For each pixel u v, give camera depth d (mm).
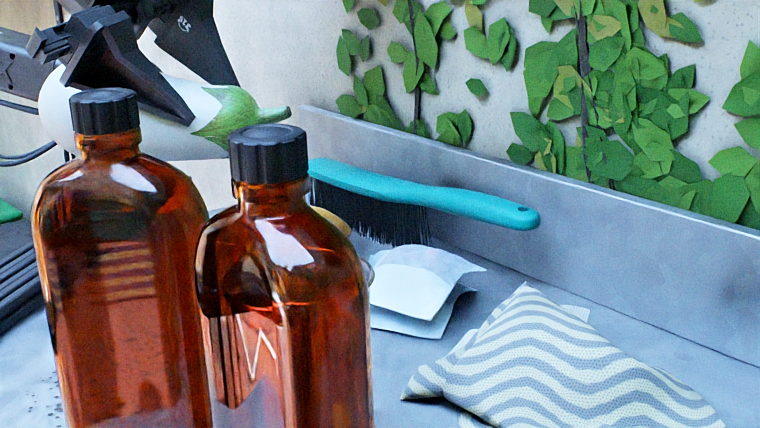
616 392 521
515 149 731
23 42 834
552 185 689
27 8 1626
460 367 544
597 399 521
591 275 679
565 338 542
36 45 536
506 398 521
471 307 682
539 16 683
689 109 594
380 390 572
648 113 620
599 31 635
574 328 549
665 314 633
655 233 623
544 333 549
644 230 630
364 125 865
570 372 528
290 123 1004
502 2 709
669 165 616
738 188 578
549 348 540
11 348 641
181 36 639
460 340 628
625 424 517
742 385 565
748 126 565
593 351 531
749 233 568
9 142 1930
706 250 594
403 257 676
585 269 682
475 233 773
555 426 510
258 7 999
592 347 533
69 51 558
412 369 596
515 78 717
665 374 542
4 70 826
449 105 787
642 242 634
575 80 663
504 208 681
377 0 832
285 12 959
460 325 654
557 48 670
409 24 796
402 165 831
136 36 611
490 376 533
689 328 619
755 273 569
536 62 687
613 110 642
